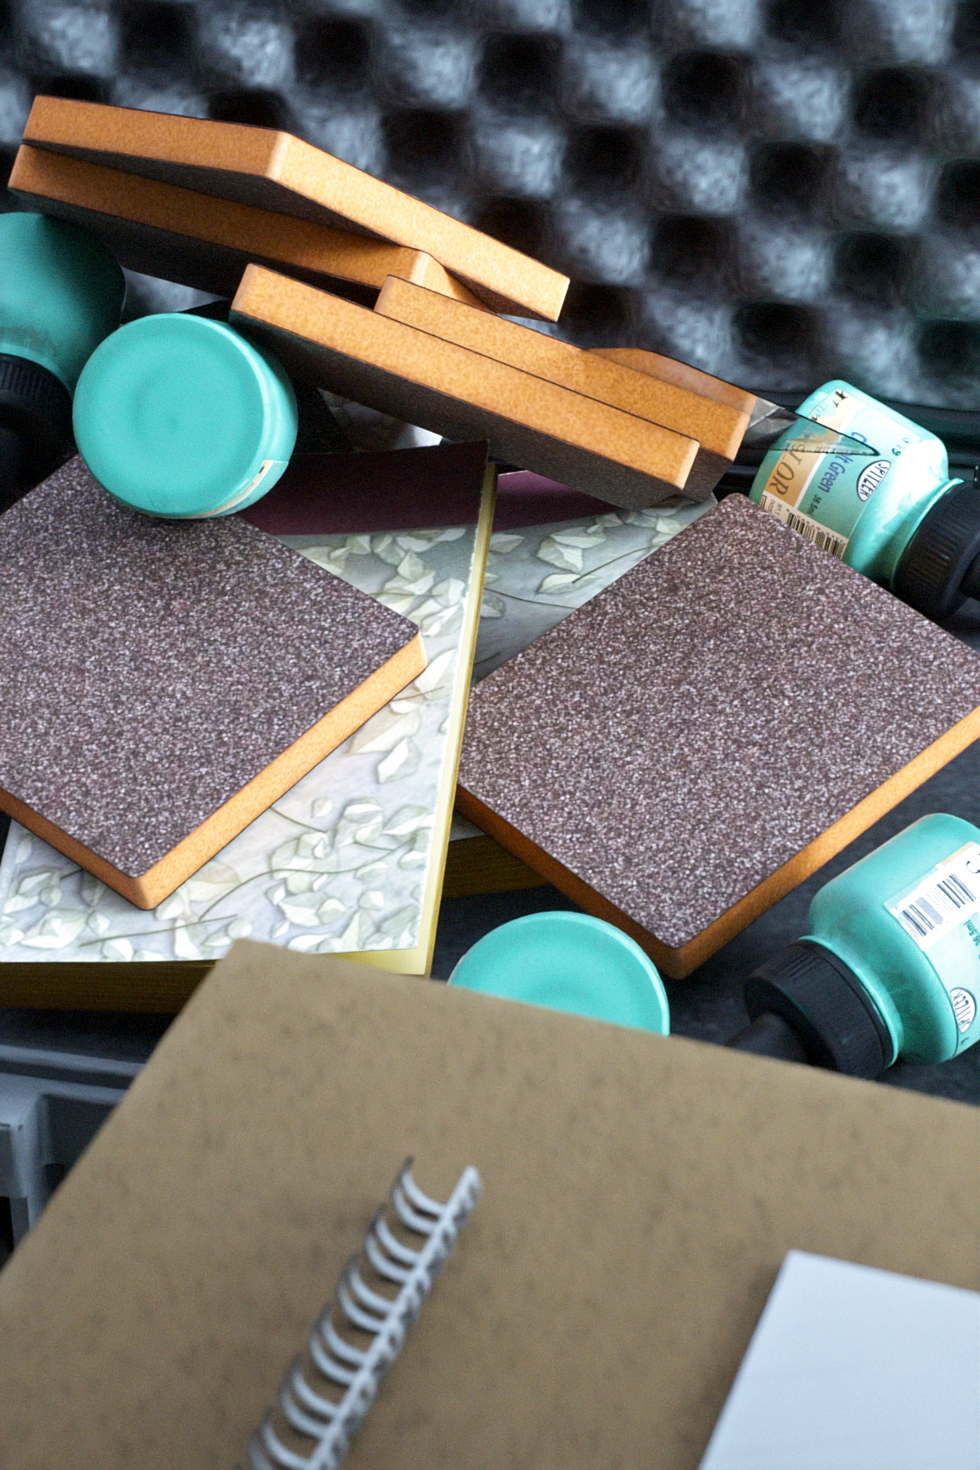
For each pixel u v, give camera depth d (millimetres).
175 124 936
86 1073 848
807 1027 838
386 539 936
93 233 1016
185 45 1067
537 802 904
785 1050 842
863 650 929
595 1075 438
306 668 891
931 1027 844
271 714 883
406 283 915
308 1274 409
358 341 896
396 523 939
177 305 1096
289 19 1047
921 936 839
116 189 971
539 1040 443
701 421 915
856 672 924
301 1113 432
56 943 863
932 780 969
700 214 1048
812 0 1028
